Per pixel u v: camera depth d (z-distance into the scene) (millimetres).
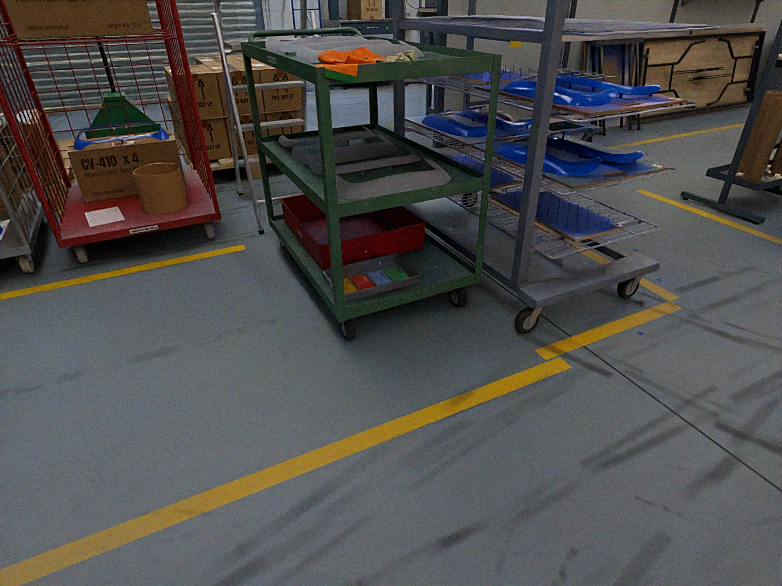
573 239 1746
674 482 1253
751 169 2657
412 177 1616
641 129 4469
